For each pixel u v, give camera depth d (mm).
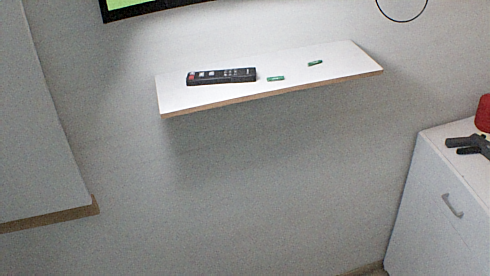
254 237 1544
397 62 1223
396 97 1311
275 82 962
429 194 1408
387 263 1875
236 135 1230
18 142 981
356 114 1307
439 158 1301
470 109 1460
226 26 1014
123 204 1275
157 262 1492
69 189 1116
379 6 1085
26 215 1127
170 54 1019
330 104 1254
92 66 976
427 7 1124
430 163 1365
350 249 1792
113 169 1183
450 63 1285
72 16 882
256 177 1355
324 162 1399
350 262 1866
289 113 1233
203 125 1177
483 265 1114
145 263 1479
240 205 1416
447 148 1324
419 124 1422
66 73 964
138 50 987
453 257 1293
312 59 1042
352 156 1420
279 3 1011
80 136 1085
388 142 1430
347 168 1451
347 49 1078
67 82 980
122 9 828
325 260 1788
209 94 942
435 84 1325
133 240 1387
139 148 1165
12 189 1059
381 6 1087
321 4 1041
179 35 994
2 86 879
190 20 978
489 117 1311
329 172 1437
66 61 945
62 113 1027
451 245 1299
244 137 1242
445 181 1287
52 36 895
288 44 1091
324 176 1442
